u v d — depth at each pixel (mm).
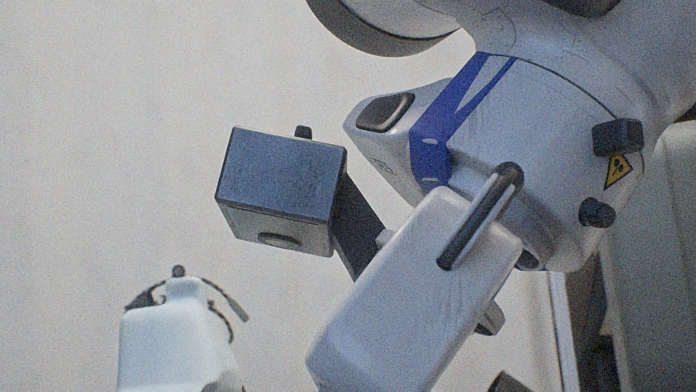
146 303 820
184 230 1251
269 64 1408
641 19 335
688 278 979
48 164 1158
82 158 1198
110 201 1205
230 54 1383
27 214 1122
